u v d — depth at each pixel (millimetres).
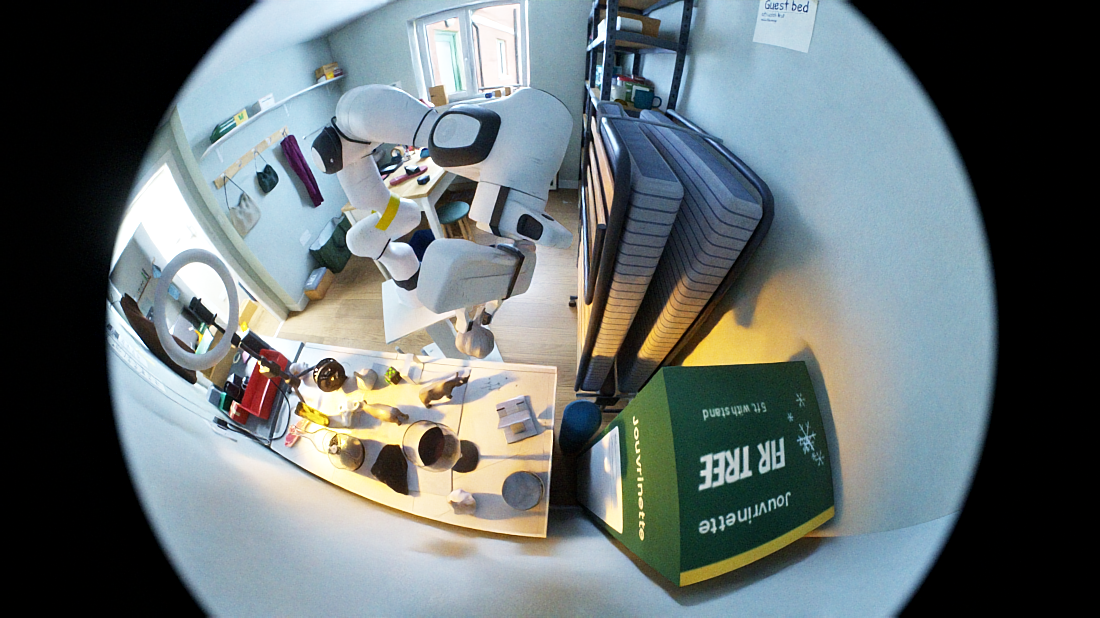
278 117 816
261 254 1170
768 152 333
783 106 240
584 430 772
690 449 226
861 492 132
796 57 137
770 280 399
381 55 1146
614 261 461
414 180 1323
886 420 127
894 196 93
